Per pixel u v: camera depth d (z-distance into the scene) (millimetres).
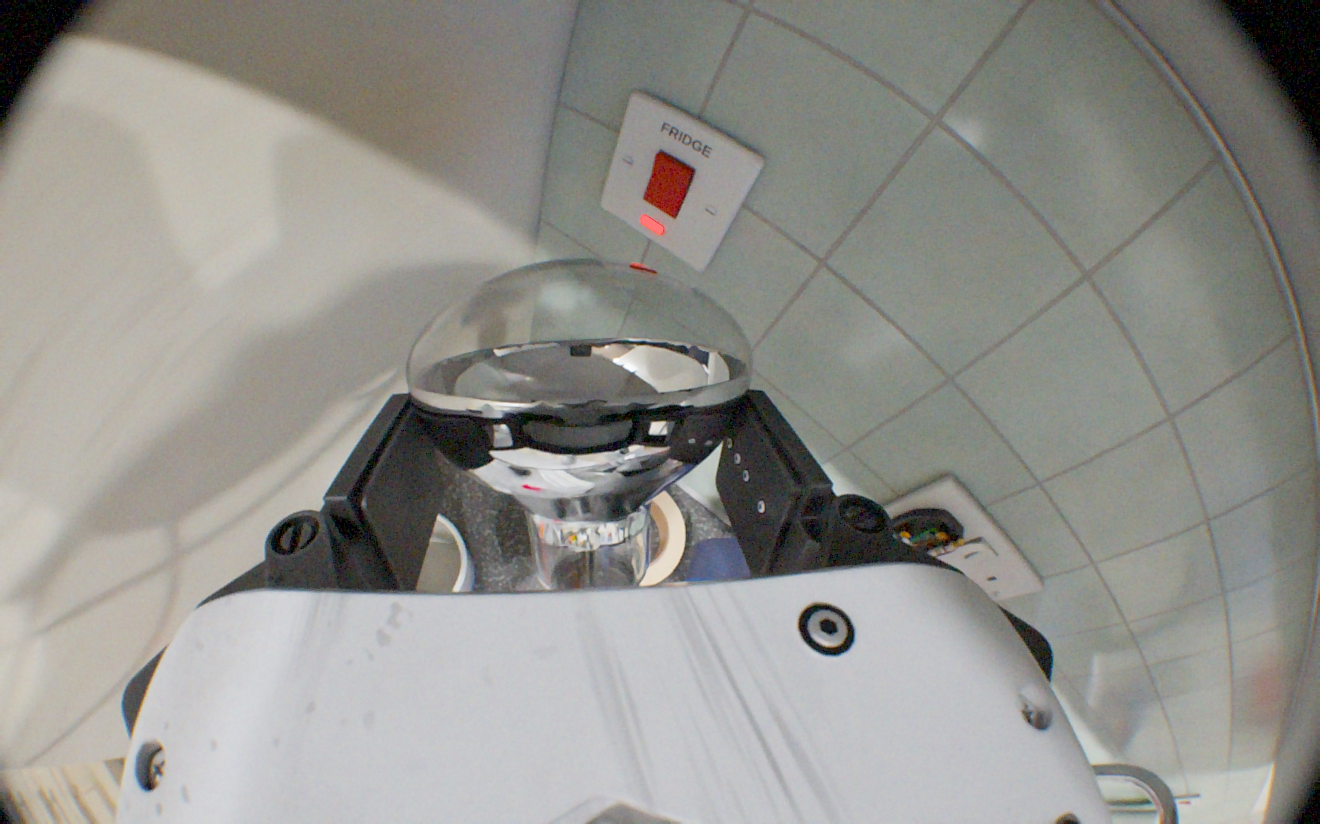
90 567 86
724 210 209
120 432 92
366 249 181
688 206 219
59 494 61
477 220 243
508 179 236
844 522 68
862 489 314
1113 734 284
